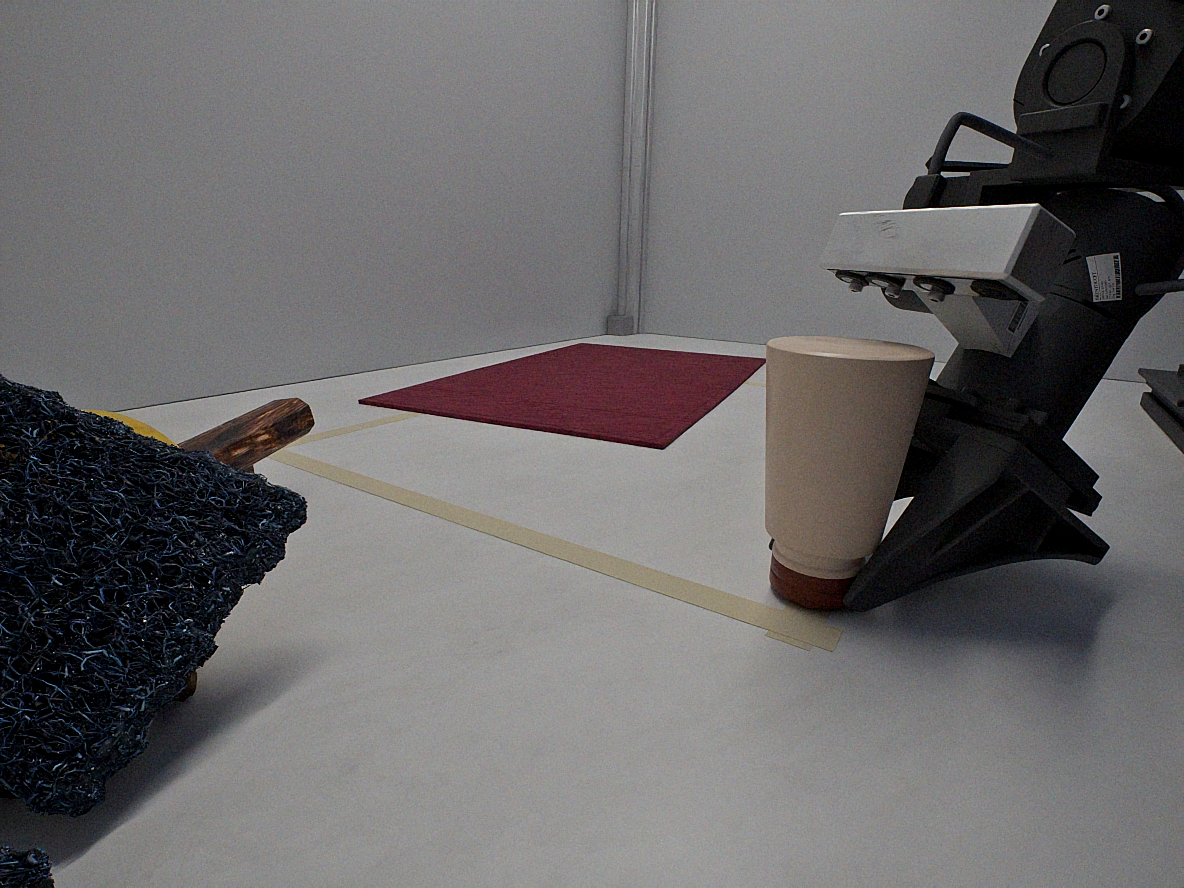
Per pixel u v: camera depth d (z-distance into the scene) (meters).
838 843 0.152
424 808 0.159
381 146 0.712
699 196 1.099
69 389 0.510
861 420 0.217
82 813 0.147
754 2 0.974
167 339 0.565
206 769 0.169
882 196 0.937
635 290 1.172
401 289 0.772
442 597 0.259
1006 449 0.217
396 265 0.760
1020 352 0.254
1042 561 0.303
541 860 0.146
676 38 1.056
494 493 0.375
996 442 0.220
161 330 0.559
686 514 0.351
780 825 0.157
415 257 0.781
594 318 1.143
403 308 0.780
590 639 0.233
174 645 0.167
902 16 0.869
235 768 0.170
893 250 0.236
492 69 0.829
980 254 0.203
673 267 1.159
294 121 0.624
